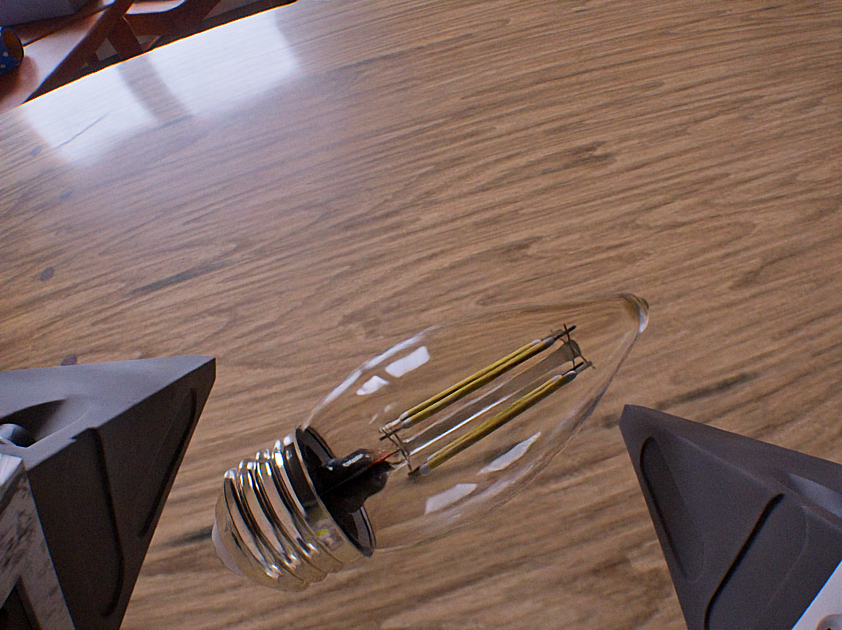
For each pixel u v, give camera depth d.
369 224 0.202
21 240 0.227
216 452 0.166
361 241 0.198
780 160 0.194
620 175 0.199
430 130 0.222
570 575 0.137
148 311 0.196
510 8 0.259
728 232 0.181
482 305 0.180
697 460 0.088
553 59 0.235
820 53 0.222
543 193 0.199
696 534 0.086
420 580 0.142
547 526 0.144
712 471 0.084
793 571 0.062
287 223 0.207
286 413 0.170
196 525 0.156
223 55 0.272
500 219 0.195
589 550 0.140
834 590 0.055
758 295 0.168
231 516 0.091
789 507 0.066
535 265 0.184
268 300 0.191
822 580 0.057
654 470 0.103
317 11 0.280
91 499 0.061
